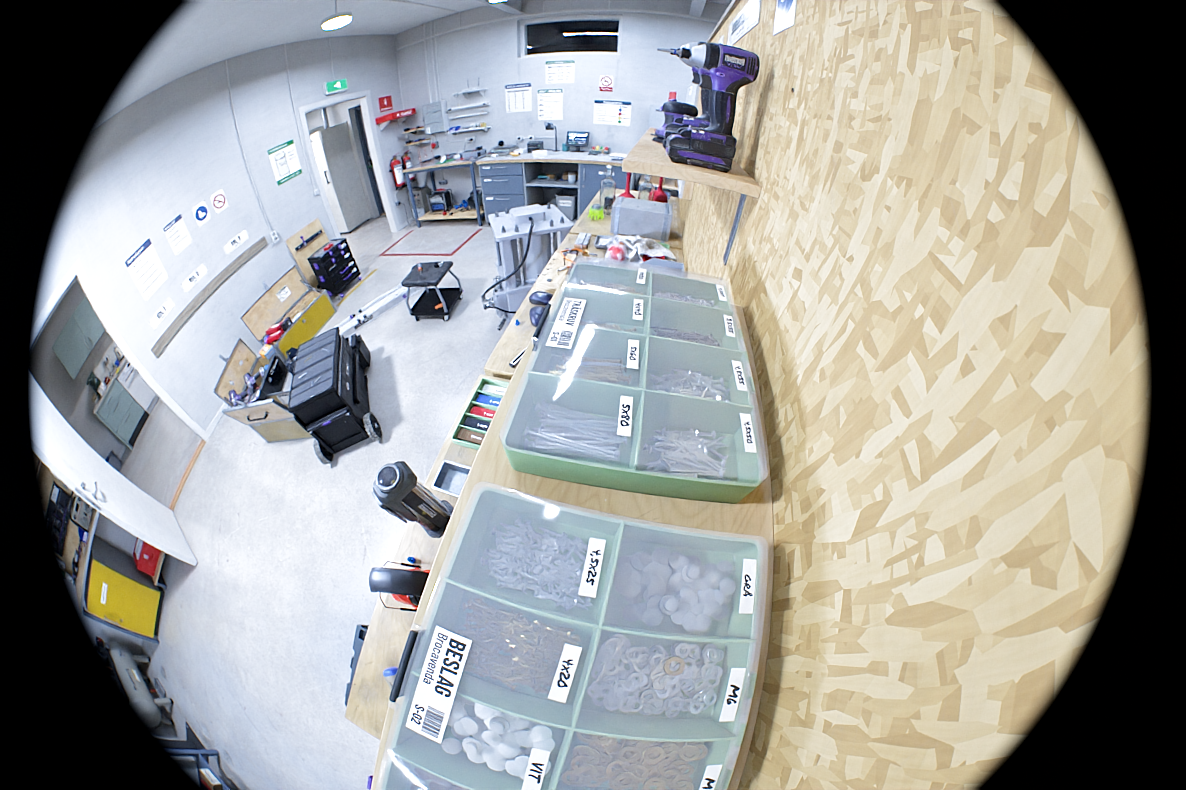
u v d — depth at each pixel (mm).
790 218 302
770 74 299
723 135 384
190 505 1038
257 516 1198
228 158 981
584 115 2815
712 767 87
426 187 3658
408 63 2234
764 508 265
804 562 187
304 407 1251
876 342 158
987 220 53
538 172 3339
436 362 2088
